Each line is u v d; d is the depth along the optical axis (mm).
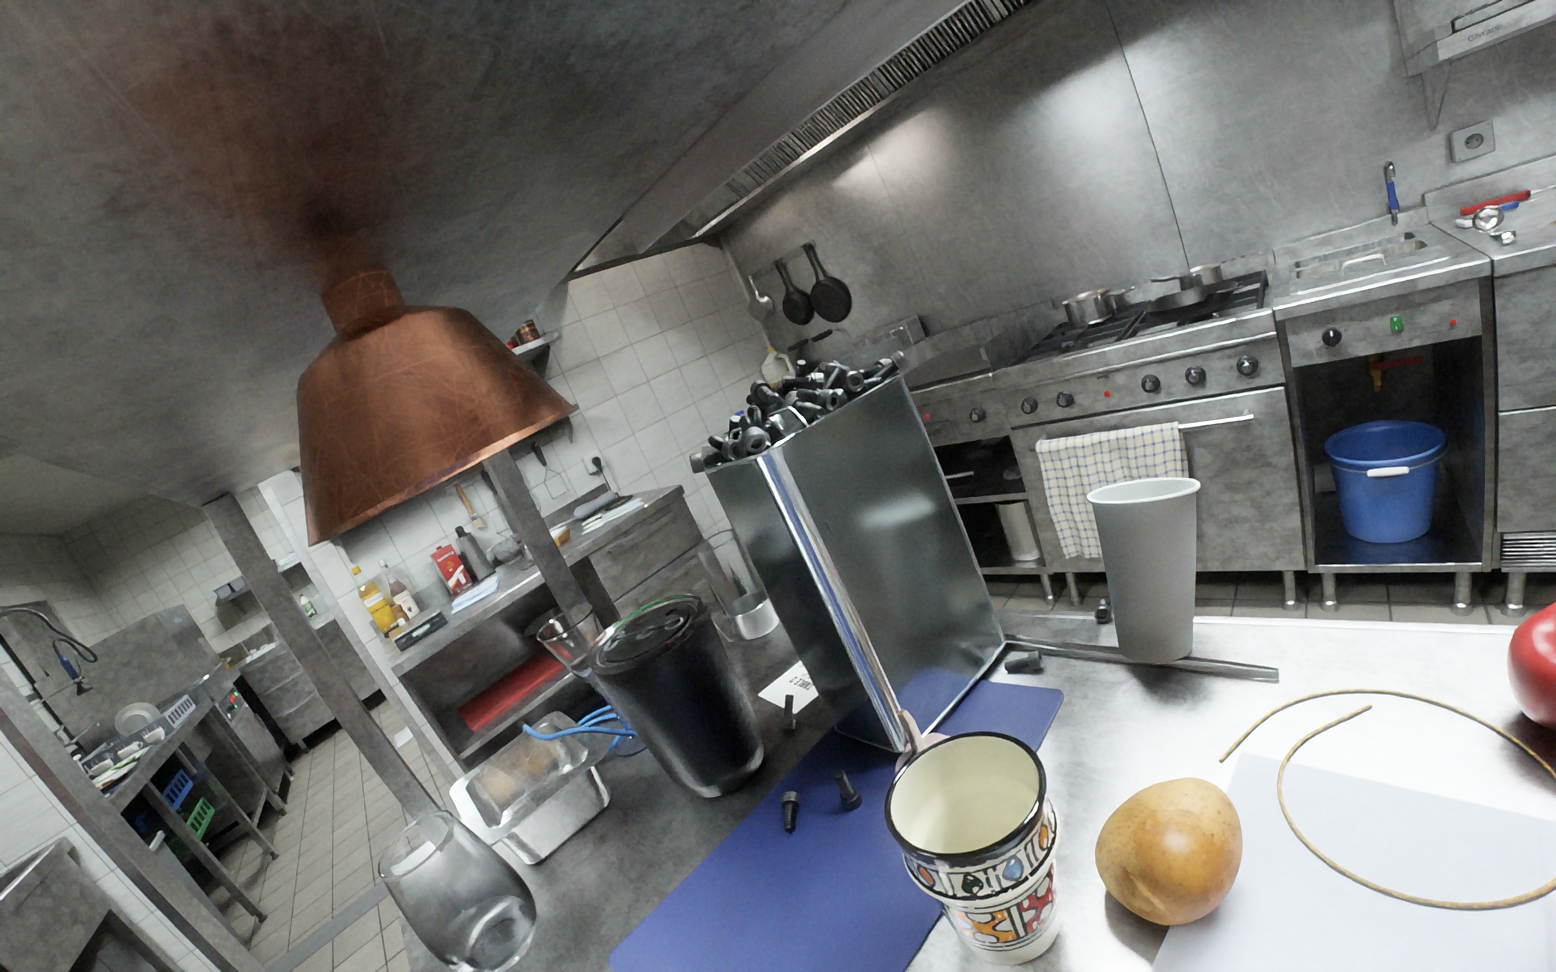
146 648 2690
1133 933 259
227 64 97
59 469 2467
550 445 2556
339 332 228
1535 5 763
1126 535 403
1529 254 778
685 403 3026
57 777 1348
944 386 1893
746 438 406
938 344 2551
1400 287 941
